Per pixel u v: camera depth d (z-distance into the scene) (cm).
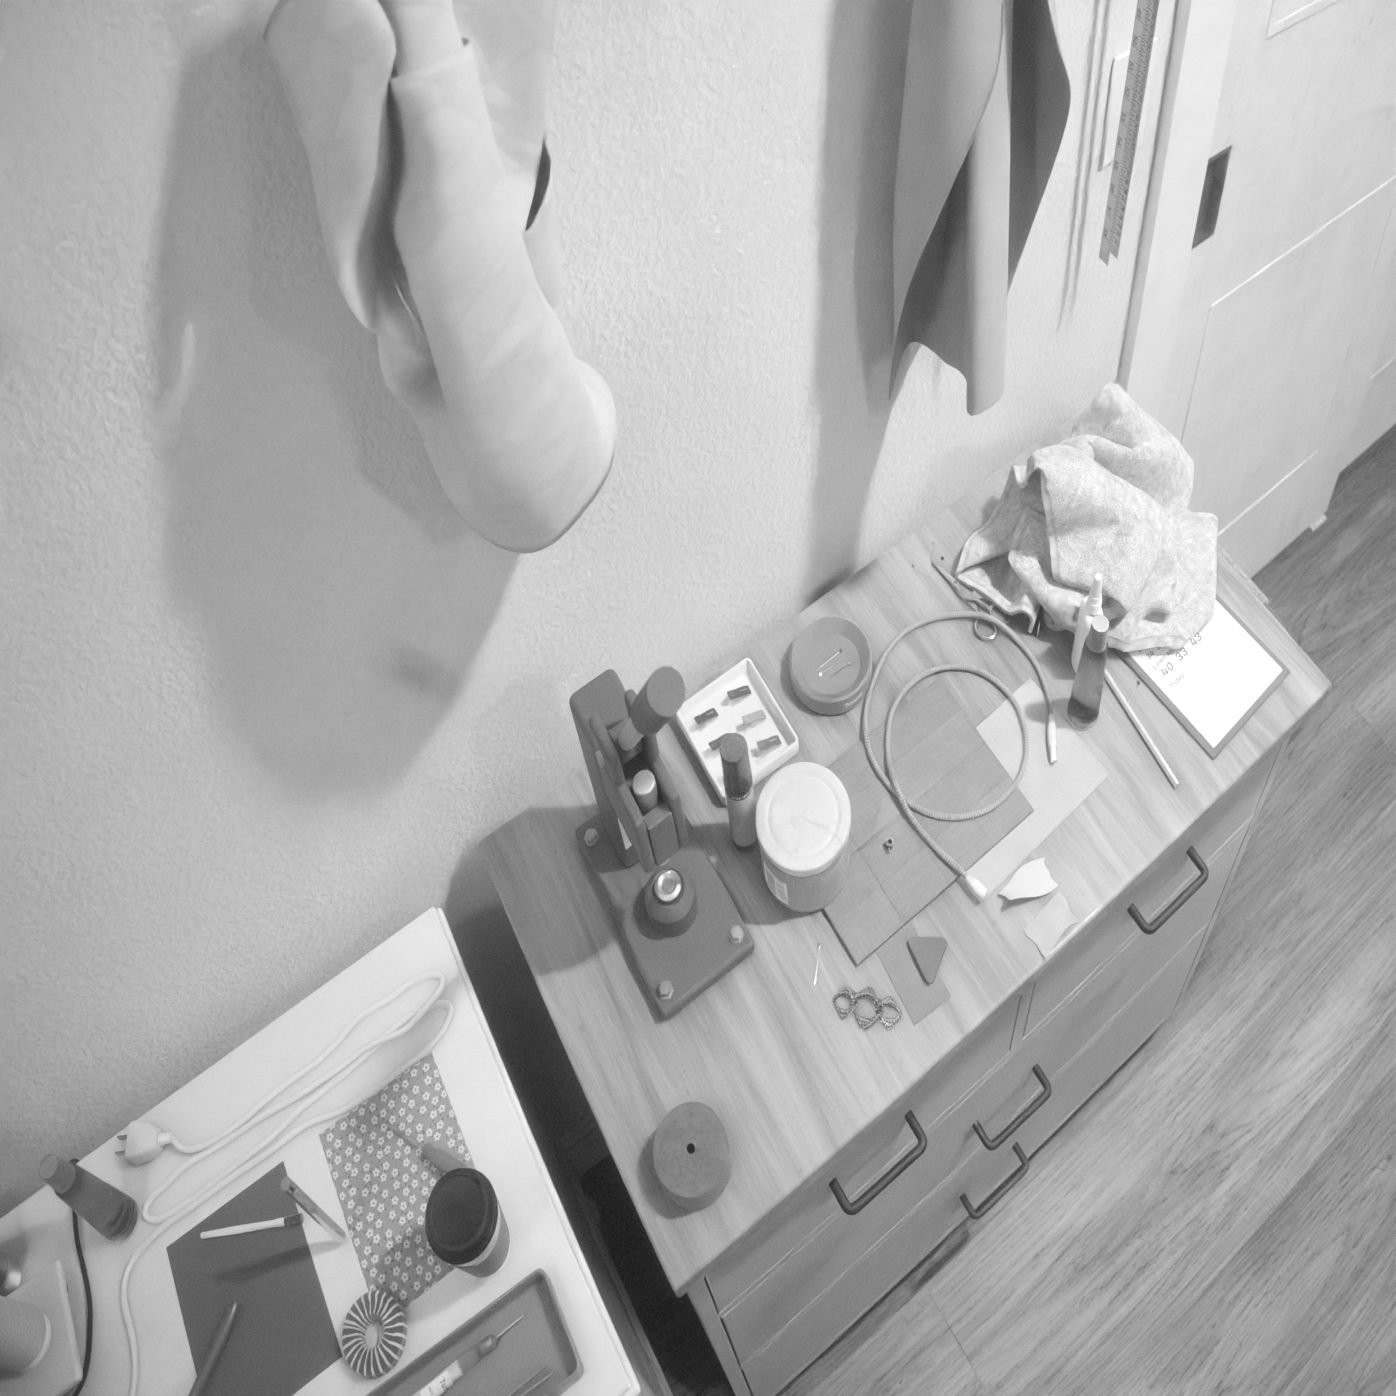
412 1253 102.7
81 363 73.1
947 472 147.3
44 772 86.9
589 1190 185.5
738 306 110.0
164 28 66.1
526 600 112.6
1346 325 210.2
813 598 143.4
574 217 93.3
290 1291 100.5
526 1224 104.4
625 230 97.2
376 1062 112.1
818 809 115.4
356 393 88.7
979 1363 171.8
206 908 105.9
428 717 112.3
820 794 116.2
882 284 121.1
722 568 129.2
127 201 69.9
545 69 77.6
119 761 91.2
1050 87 106.6
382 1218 104.3
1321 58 156.3
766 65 97.2
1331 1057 195.4
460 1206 95.1
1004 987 114.4
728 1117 107.9
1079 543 132.4
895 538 147.8
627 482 113.0
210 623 90.5
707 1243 102.0
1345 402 230.1
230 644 92.8
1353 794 222.0
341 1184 105.8
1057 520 130.9
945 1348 173.0
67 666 83.7
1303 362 206.2
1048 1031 141.1
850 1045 111.5
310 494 90.6
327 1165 106.7
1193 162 141.7
